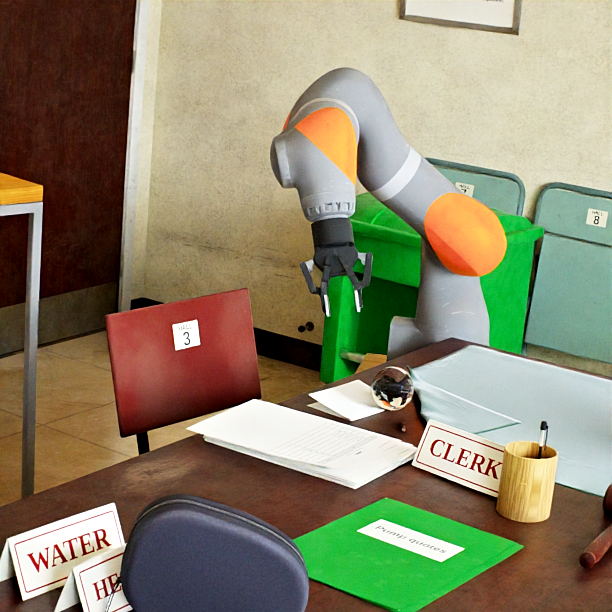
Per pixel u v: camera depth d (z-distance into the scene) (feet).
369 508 7.053
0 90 16.147
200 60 17.967
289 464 7.506
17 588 5.867
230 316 9.921
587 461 7.964
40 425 14.971
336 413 8.439
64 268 17.729
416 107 16.332
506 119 15.713
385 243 13.682
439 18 15.915
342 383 9.021
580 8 14.983
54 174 17.218
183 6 17.982
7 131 16.389
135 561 5.439
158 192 18.700
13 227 16.815
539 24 15.289
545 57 15.317
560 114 15.333
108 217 18.228
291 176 8.685
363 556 6.492
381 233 13.628
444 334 10.437
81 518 6.074
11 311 17.078
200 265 18.497
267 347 18.070
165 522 5.405
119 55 17.734
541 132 15.498
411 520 6.945
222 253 18.262
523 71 15.496
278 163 8.663
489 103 15.798
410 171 10.074
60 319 17.855
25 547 5.815
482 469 7.397
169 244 18.735
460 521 6.997
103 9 17.297
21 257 17.038
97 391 16.222
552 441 8.252
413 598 6.095
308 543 6.583
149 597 5.477
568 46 15.141
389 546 6.623
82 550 6.047
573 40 15.095
